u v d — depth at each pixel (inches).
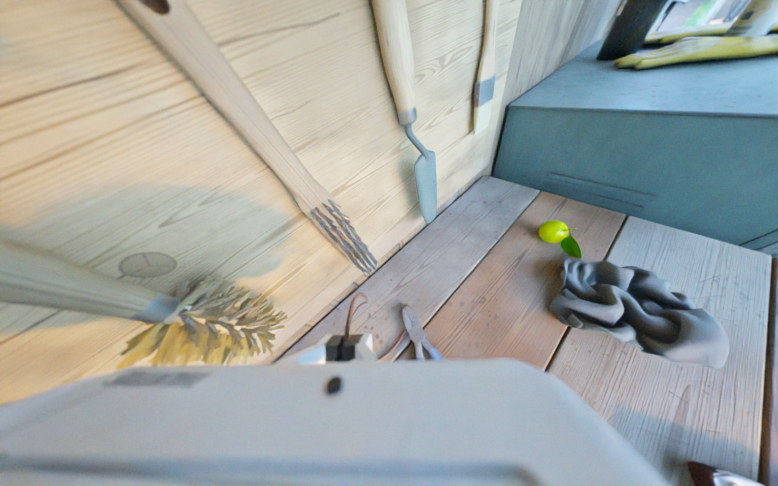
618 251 12.05
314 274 9.95
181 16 3.43
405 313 12.05
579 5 16.39
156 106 4.13
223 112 4.39
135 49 3.66
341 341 4.51
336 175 7.92
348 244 8.85
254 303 7.68
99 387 2.69
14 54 3.01
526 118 15.83
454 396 2.19
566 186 17.04
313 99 6.03
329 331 12.79
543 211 15.47
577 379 8.68
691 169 11.34
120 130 3.98
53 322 4.69
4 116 3.18
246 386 2.55
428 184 10.13
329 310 13.90
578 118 13.50
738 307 9.08
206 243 6.02
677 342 7.55
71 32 3.21
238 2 4.18
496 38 10.32
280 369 2.89
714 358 7.11
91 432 1.98
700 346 7.23
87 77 3.48
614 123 12.39
